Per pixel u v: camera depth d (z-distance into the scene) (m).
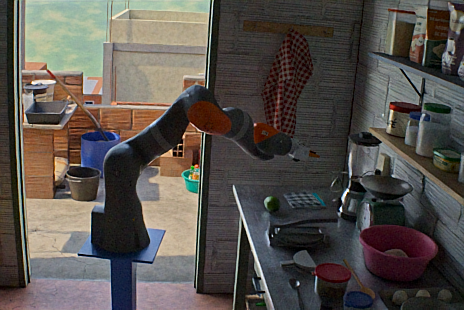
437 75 1.725
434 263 2.096
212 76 3.001
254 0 2.908
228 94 3.042
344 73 3.083
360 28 3.136
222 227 3.276
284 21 2.961
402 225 2.223
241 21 2.932
